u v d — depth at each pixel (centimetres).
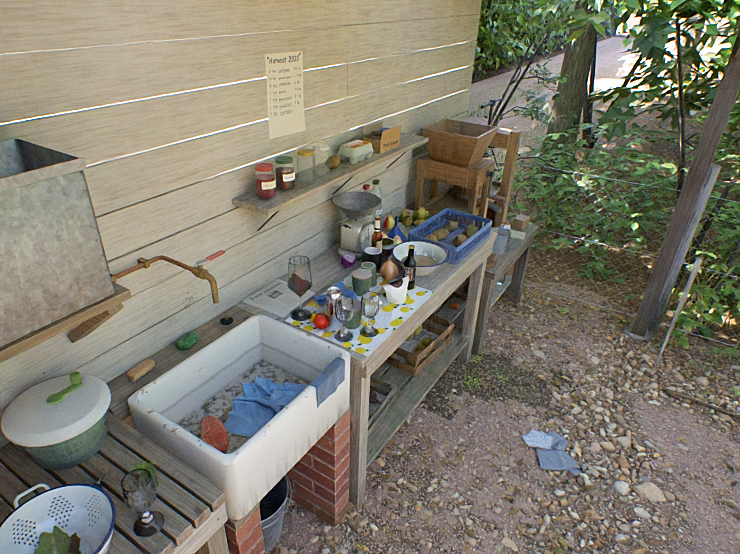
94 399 137.6
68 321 117.8
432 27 276.7
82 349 156.4
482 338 317.6
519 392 294.4
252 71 179.8
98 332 159.3
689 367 318.9
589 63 506.2
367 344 187.5
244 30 171.6
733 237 322.8
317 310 206.0
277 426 151.2
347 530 217.9
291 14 187.3
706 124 274.8
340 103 228.2
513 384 300.1
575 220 475.9
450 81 315.3
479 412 279.9
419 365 272.3
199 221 180.2
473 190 284.0
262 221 207.9
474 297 290.3
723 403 288.1
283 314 202.2
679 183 352.9
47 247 109.6
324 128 223.9
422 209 274.2
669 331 298.5
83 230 115.3
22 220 103.8
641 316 336.5
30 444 126.3
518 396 291.7
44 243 108.8
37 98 125.1
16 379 141.9
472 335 305.8
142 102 148.4
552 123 541.3
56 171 106.1
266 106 190.5
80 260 116.8
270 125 194.7
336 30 211.0
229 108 176.0
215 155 177.2
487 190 300.8
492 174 287.3
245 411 183.1
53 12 122.5
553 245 410.2
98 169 143.5
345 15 213.0
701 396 294.2
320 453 200.0
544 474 246.0
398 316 203.7
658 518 226.7
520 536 218.1
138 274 165.1
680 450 260.0
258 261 213.6
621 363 321.2
